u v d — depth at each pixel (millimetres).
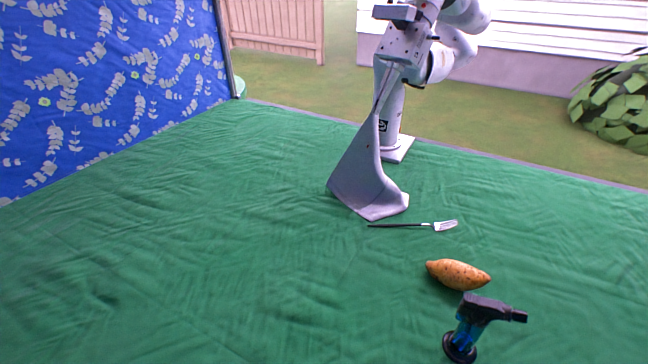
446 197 810
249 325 527
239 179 870
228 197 805
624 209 775
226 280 599
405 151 972
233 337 510
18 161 773
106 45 870
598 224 731
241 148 1009
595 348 499
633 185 2369
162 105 1076
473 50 953
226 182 858
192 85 1161
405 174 894
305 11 4649
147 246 668
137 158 956
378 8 594
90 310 547
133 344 500
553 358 486
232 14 5336
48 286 587
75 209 764
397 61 639
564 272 619
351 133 1099
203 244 674
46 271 614
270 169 911
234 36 5524
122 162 938
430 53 759
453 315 544
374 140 696
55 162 844
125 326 524
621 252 662
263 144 1032
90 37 831
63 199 795
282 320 534
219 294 575
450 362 481
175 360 481
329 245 673
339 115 3379
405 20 559
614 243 682
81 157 897
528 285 594
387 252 658
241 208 770
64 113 829
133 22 915
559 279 605
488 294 578
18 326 523
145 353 489
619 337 514
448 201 797
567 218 747
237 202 789
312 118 1198
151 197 803
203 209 766
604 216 754
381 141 966
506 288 588
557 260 643
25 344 499
